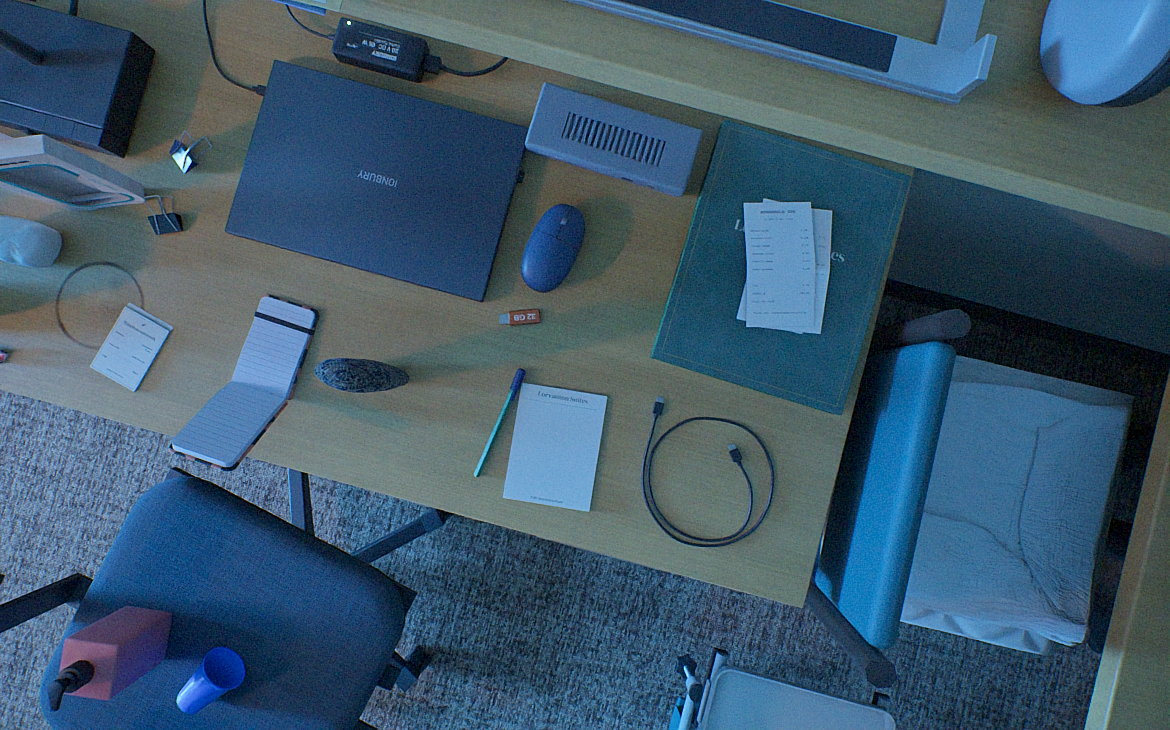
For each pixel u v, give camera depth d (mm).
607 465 760
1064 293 1207
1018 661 1495
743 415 763
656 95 328
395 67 748
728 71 310
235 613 1004
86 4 777
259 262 767
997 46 311
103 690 874
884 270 770
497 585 1495
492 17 310
